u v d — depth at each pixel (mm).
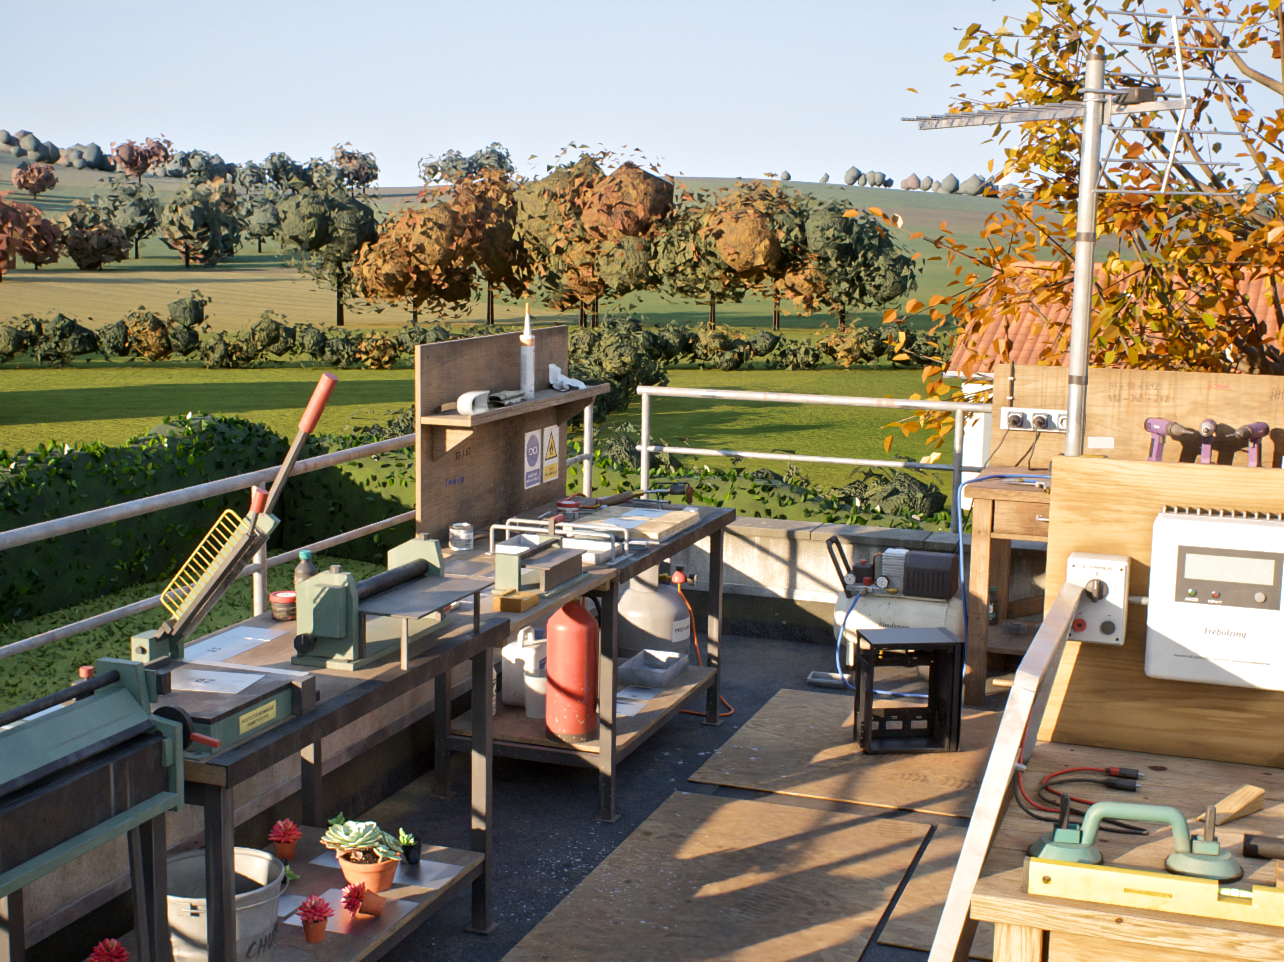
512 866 4857
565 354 6303
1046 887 2543
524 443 5998
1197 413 6755
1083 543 3231
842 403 7554
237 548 3496
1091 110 3518
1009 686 6847
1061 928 2510
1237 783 3077
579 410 6232
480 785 4350
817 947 4326
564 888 4703
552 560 4766
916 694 6656
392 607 3870
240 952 3450
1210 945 2439
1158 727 3231
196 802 3220
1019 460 7018
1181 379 6758
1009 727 2555
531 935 4369
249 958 3467
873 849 5010
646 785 5572
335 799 5118
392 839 4175
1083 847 2663
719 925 4451
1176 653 3103
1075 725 3284
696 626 7671
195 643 4033
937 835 5134
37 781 2799
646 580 6457
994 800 2578
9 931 3226
